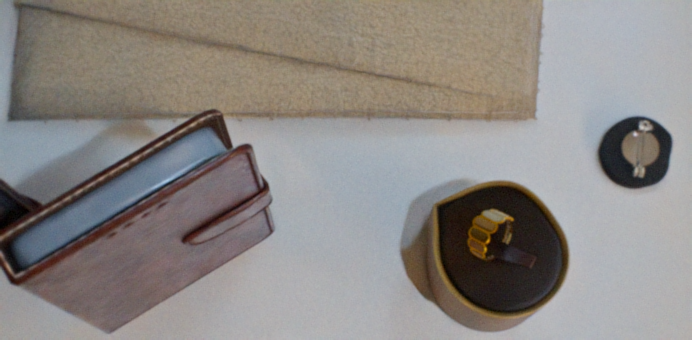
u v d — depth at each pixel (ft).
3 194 1.424
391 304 1.769
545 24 1.848
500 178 1.803
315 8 1.779
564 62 1.837
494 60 1.779
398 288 1.773
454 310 1.688
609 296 1.773
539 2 1.813
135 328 1.763
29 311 1.768
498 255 1.601
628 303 1.773
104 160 1.807
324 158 1.807
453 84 1.764
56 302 1.413
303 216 1.792
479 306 1.599
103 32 1.794
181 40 1.792
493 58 1.780
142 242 1.389
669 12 1.856
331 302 1.769
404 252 1.782
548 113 1.822
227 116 1.790
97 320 1.631
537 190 1.800
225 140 1.401
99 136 1.814
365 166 1.805
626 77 1.834
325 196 1.797
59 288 1.362
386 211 1.793
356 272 1.777
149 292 1.659
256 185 1.457
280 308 1.768
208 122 1.303
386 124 1.817
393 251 1.782
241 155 1.293
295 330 1.762
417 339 1.760
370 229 1.788
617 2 1.855
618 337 1.763
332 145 1.811
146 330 1.763
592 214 1.794
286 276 1.776
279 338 1.760
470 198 1.661
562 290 1.773
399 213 1.793
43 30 1.796
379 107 1.771
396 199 1.796
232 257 1.770
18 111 1.787
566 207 1.796
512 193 1.641
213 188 1.352
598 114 1.823
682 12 1.857
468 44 1.779
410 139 1.813
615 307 1.770
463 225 1.646
